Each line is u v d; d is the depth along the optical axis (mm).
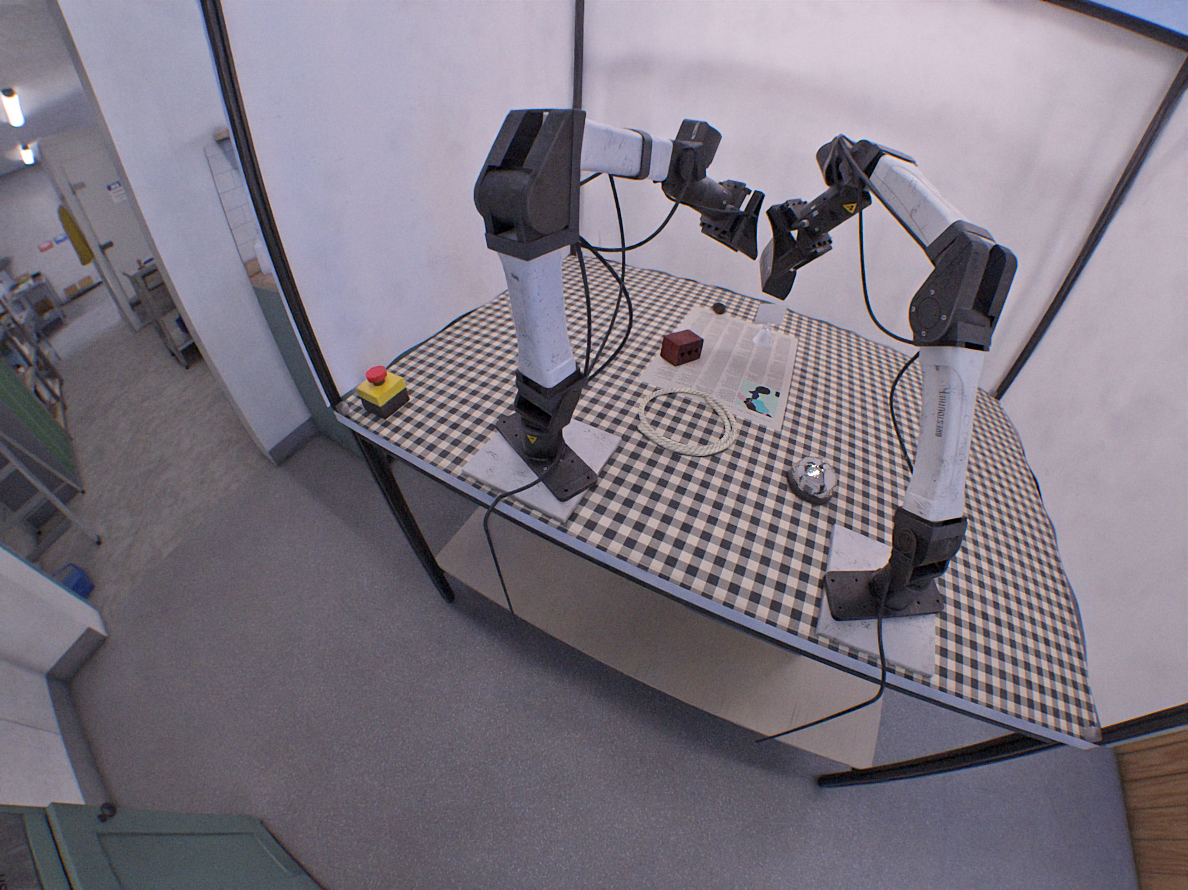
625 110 931
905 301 897
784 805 896
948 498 357
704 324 985
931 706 1045
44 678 740
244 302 1326
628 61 827
